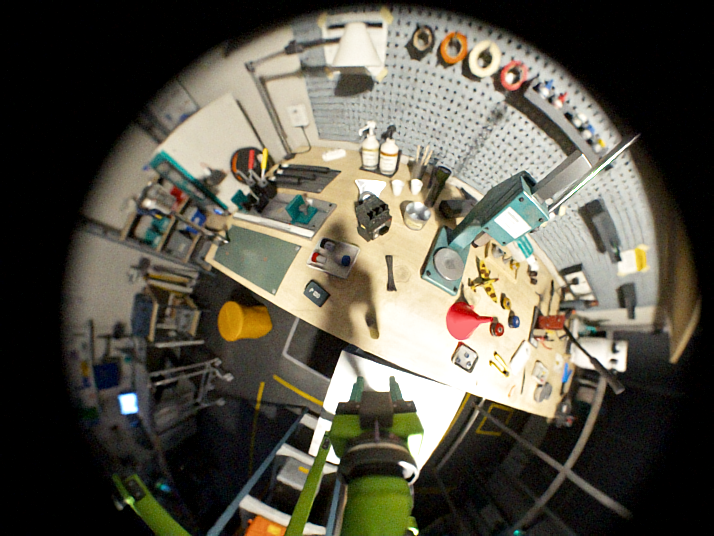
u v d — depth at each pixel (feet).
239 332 2.520
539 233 1.018
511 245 1.202
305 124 0.721
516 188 0.280
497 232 0.489
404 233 1.152
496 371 1.142
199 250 2.565
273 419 3.654
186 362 2.996
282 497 1.379
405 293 1.131
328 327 1.075
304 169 1.050
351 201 1.127
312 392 3.834
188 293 3.004
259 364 3.710
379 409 0.341
